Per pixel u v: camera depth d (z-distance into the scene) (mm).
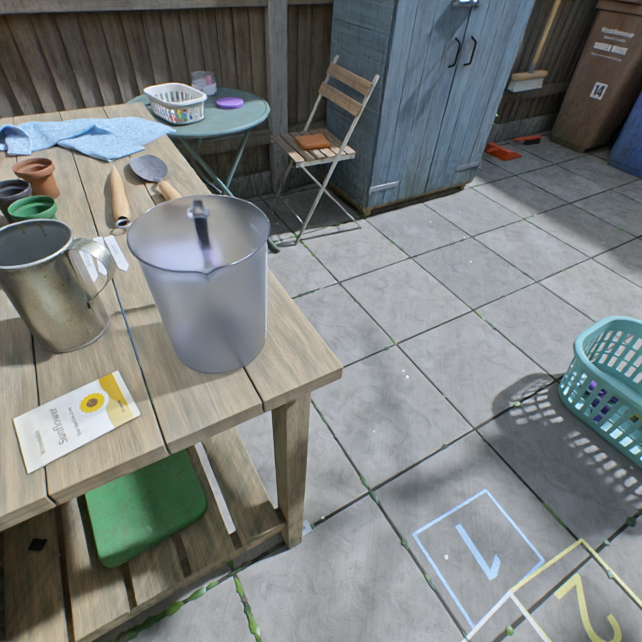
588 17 2992
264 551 1112
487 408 1476
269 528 934
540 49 2840
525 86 2975
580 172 3000
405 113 2031
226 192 1725
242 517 949
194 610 1010
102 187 853
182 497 949
